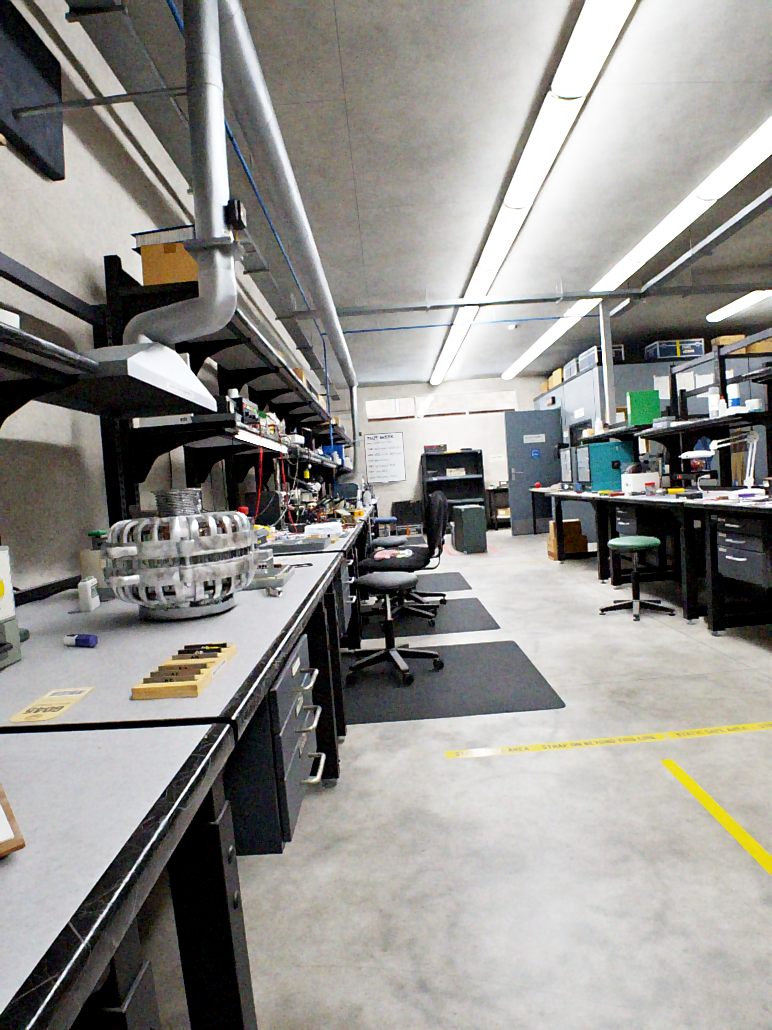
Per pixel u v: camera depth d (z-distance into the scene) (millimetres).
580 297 5815
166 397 1888
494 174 3705
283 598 1286
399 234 4545
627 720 2366
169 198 3191
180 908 734
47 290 1693
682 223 4433
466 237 4689
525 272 5609
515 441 9890
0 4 1593
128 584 1046
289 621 1055
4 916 319
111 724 618
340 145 3260
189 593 1070
